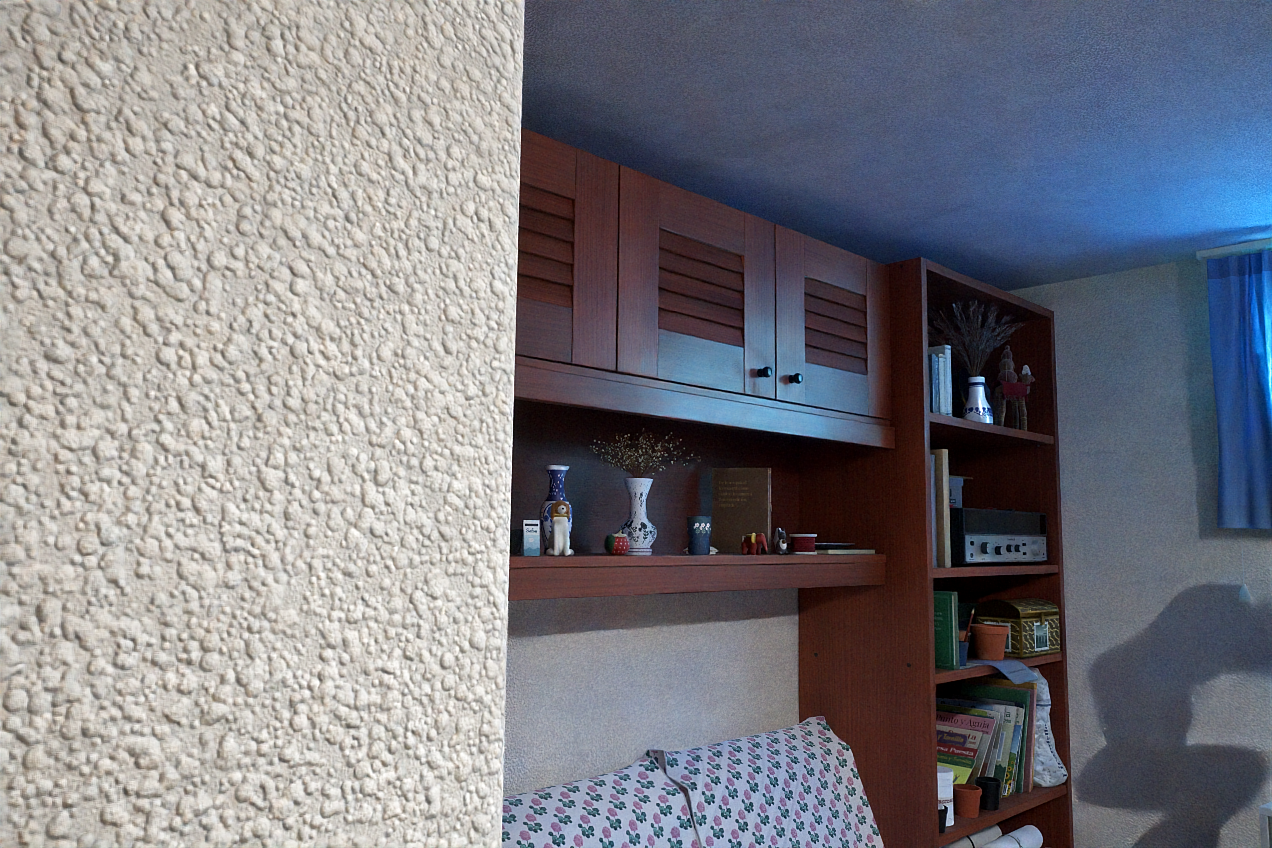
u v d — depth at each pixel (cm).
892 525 262.5
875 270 264.7
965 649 269.4
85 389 27.2
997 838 293.6
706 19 163.8
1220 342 280.2
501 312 37.6
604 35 169.4
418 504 34.4
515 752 208.7
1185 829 284.7
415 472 34.4
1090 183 236.0
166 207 29.1
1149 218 260.8
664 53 175.4
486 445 36.6
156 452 28.4
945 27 165.4
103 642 27.0
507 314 37.8
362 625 32.5
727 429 264.0
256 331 30.7
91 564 27.0
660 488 244.1
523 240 180.0
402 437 34.1
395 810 32.9
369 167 34.0
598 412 231.2
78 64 27.7
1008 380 307.0
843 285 253.2
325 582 31.7
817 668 275.2
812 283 244.7
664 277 206.3
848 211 258.3
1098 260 300.0
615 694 230.1
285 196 31.8
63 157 27.2
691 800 219.7
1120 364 309.2
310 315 32.1
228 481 29.8
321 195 32.6
